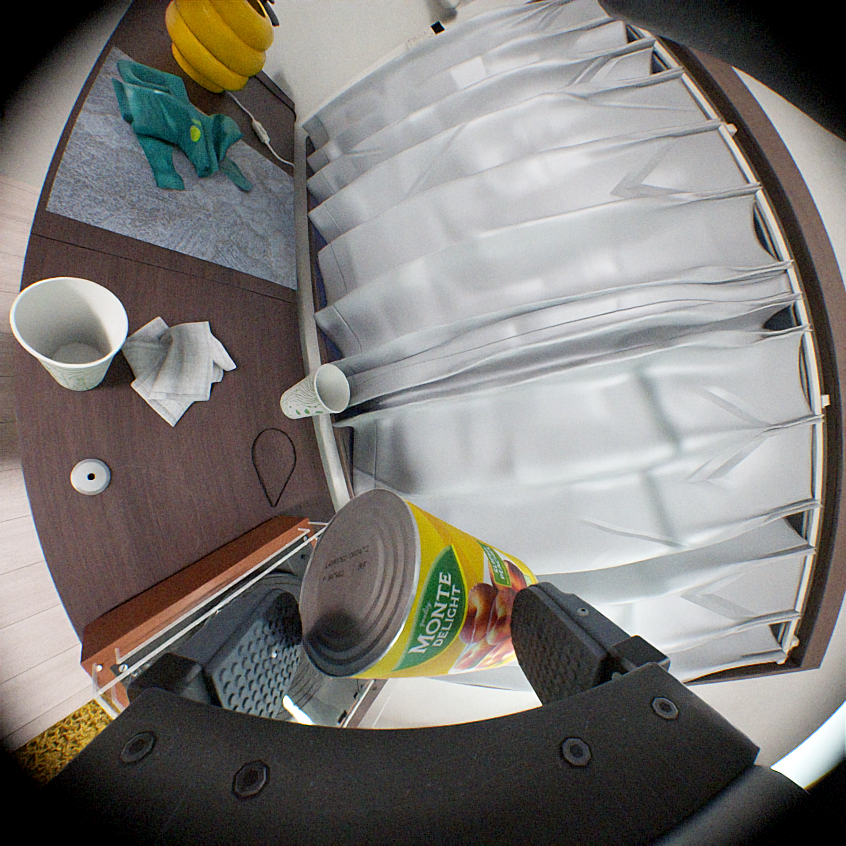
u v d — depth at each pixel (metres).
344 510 0.116
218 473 0.283
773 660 0.188
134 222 0.172
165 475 0.215
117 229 0.156
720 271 0.221
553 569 0.349
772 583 0.214
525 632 0.072
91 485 0.136
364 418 0.458
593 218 0.279
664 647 0.271
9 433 0.273
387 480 0.472
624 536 0.322
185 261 0.247
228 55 0.171
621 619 0.339
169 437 0.227
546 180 0.316
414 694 0.564
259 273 0.380
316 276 0.512
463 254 0.366
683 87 0.171
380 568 0.076
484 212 0.376
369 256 0.463
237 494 0.303
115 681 0.077
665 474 0.329
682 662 0.276
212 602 0.170
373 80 0.363
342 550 0.096
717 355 0.256
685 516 0.285
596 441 0.343
